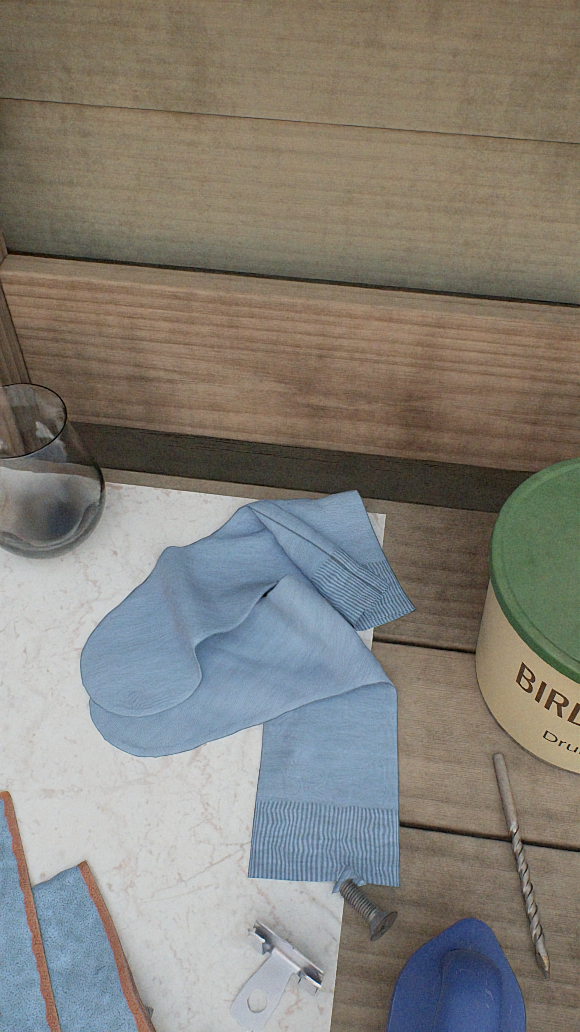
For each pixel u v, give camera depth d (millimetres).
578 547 493
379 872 501
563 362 592
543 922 490
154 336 626
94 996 458
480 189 587
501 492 800
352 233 621
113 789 532
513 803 523
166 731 551
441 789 534
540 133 546
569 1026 460
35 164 619
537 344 584
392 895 498
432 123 551
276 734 550
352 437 675
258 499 665
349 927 488
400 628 599
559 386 608
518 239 607
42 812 524
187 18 528
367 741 548
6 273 602
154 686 567
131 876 502
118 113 585
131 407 684
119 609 604
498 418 638
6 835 514
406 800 530
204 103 562
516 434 648
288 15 519
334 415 660
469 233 609
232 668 573
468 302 583
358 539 635
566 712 485
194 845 513
